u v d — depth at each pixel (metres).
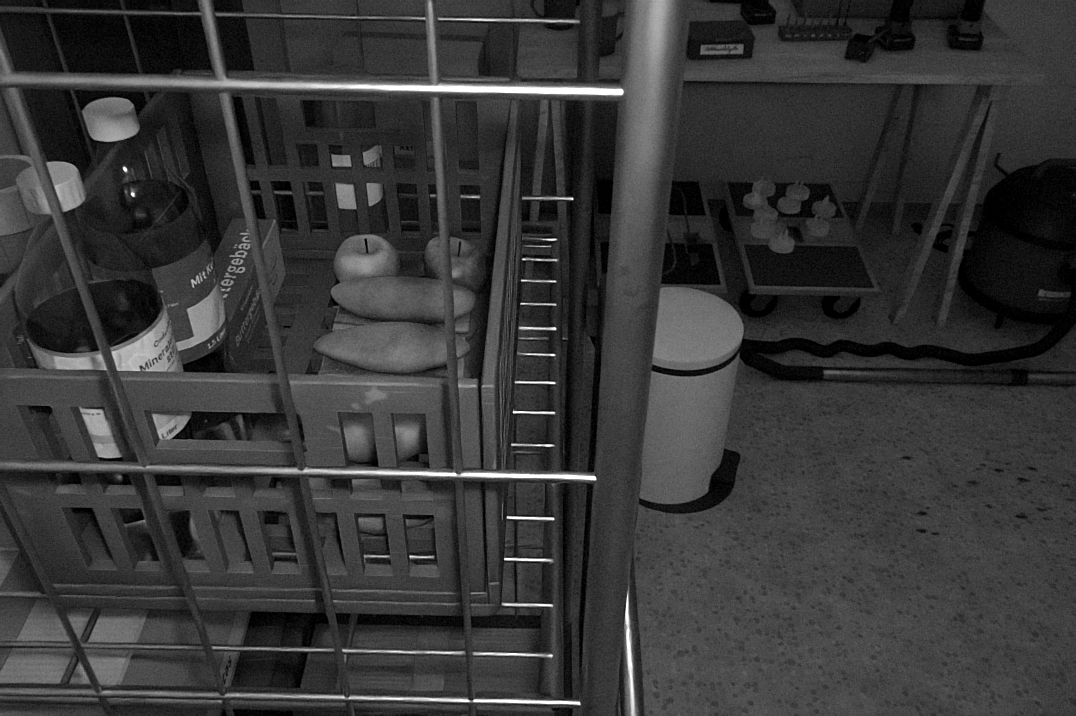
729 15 2.492
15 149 1.429
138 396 0.611
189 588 0.592
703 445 2.069
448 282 0.445
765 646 1.898
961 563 2.063
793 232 3.100
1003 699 1.815
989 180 3.082
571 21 1.061
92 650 0.926
